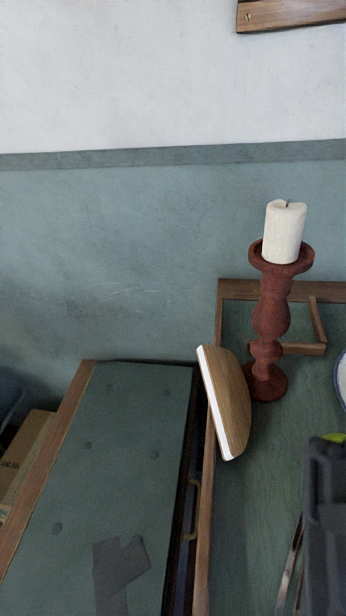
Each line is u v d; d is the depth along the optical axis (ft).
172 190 2.076
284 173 1.909
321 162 1.843
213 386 1.471
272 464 1.351
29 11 1.642
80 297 2.763
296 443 1.411
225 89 1.703
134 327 2.882
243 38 1.571
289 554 1.112
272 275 1.228
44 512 2.095
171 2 1.535
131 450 2.371
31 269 2.658
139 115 1.841
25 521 2.155
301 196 1.974
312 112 1.707
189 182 2.028
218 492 1.284
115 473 2.251
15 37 1.715
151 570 1.825
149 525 1.992
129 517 2.034
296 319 2.012
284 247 1.128
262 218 2.096
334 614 0.544
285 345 1.764
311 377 1.671
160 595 1.744
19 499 2.263
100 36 1.652
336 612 0.545
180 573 2.505
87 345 3.131
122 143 1.947
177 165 1.976
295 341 1.871
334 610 0.546
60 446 2.529
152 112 1.821
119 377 2.906
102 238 2.374
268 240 1.148
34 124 1.960
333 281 2.280
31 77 1.811
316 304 1.998
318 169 1.868
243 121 1.779
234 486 1.296
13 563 1.906
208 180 2.002
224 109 1.759
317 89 1.646
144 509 2.062
